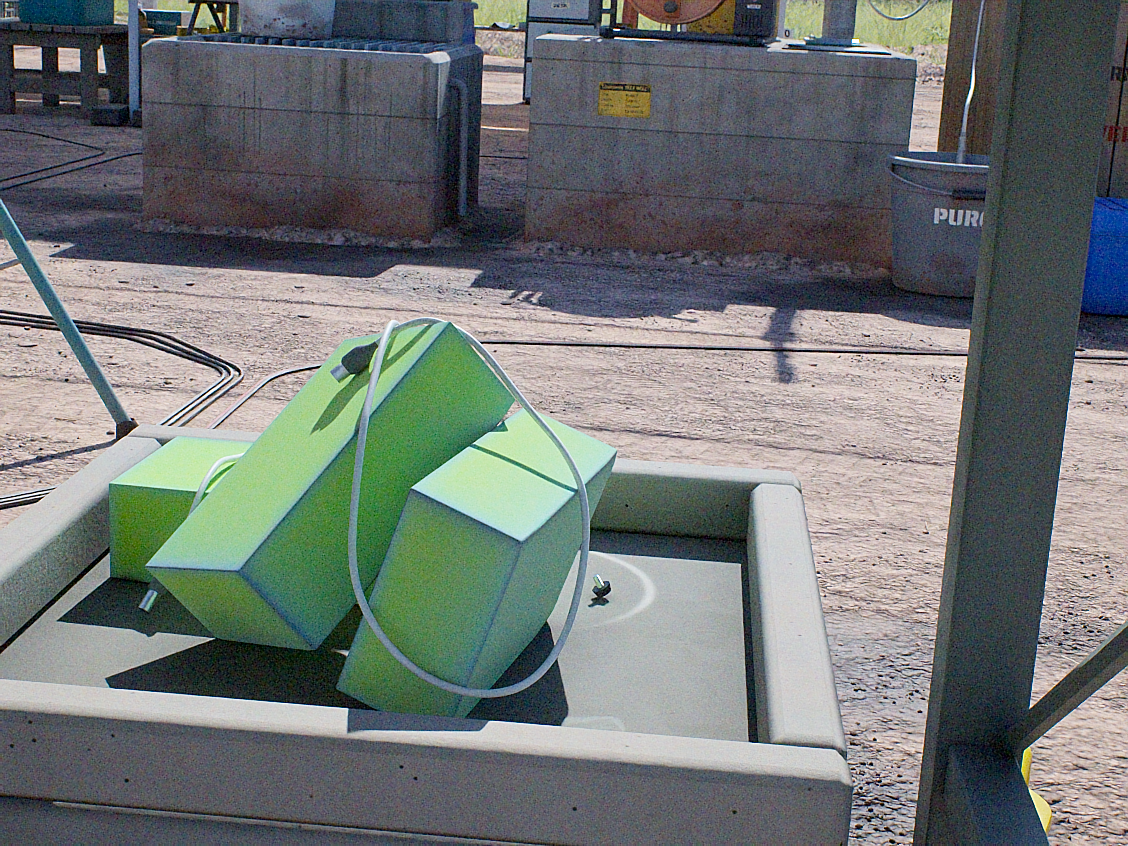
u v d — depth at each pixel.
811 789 0.718
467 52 4.023
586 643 0.967
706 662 0.949
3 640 0.912
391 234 3.665
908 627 1.583
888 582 1.703
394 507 0.887
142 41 6.599
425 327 0.931
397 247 3.626
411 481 0.894
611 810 0.728
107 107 5.928
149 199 3.693
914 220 3.357
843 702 1.407
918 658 1.510
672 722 0.869
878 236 3.614
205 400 2.271
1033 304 0.740
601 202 3.648
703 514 1.156
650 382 2.508
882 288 3.434
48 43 6.087
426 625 0.819
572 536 0.936
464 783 0.731
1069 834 1.202
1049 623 1.613
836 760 0.732
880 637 1.555
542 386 2.450
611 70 3.579
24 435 2.058
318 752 0.734
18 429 2.083
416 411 0.898
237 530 0.876
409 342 0.928
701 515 1.156
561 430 0.957
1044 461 0.756
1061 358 0.745
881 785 1.262
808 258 3.638
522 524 0.814
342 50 3.594
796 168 3.595
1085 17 0.709
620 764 0.726
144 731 0.739
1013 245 0.735
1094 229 3.208
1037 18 0.711
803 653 0.849
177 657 0.918
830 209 3.609
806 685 0.810
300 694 0.879
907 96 3.539
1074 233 0.731
